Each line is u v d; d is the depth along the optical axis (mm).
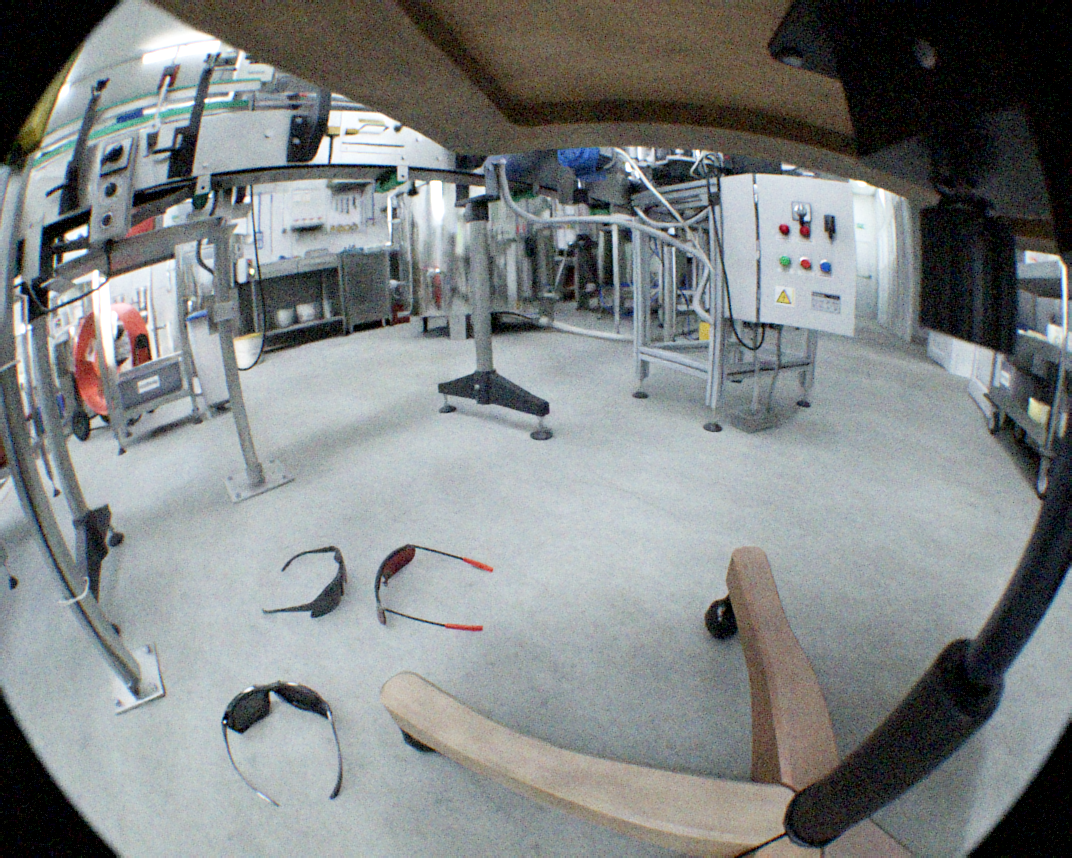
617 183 1398
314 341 3837
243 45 56
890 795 65
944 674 71
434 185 2493
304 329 4076
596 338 2716
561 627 494
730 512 720
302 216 3642
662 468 911
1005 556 371
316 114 499
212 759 217
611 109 197
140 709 220
